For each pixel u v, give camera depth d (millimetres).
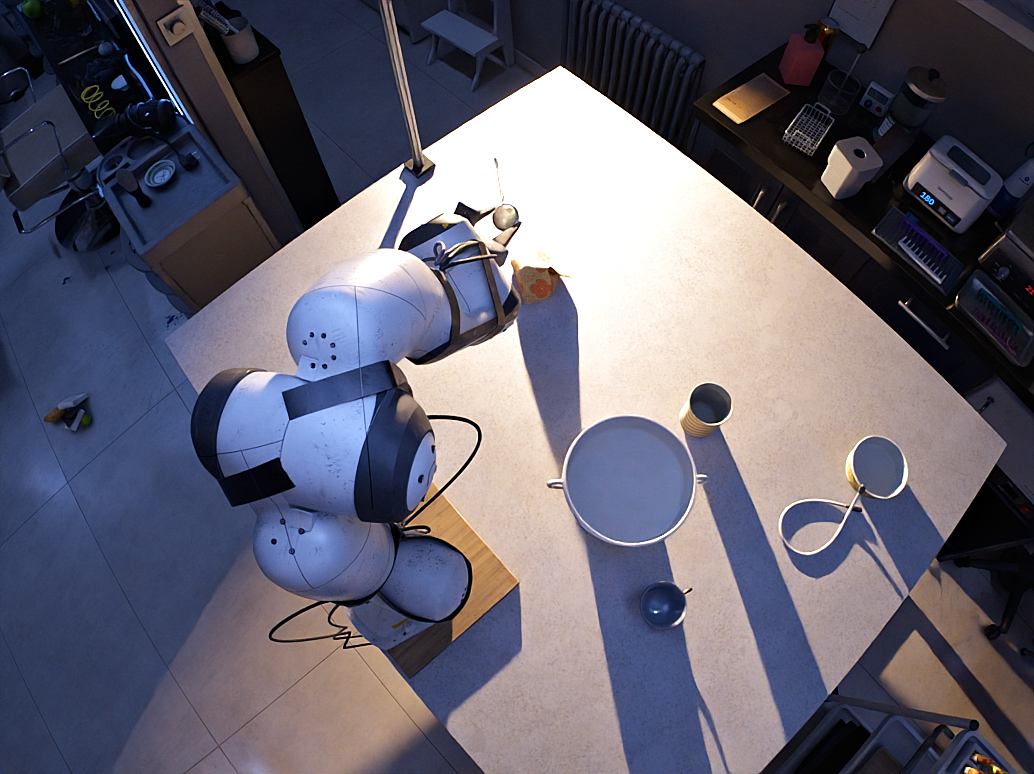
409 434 458
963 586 1829
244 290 1337
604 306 1297
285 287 1336
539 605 1076
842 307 1287
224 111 1575
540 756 977
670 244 1354
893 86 1429
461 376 1245
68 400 2105
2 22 2787
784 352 1249
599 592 1082
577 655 1041
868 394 1209
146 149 1504
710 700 1003
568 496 974
